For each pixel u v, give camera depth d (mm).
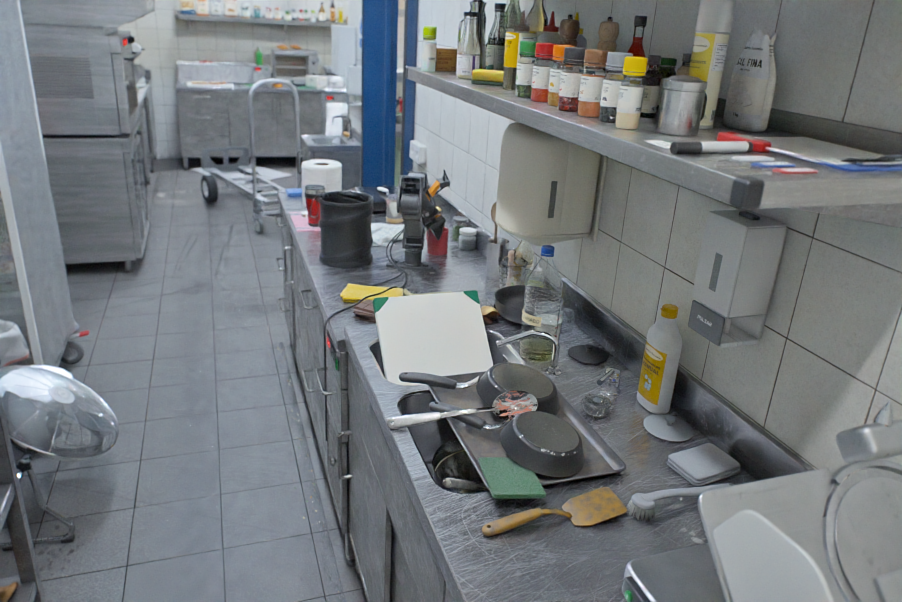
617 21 1790
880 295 1131
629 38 1745
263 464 2833
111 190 4437
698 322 1404
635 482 1378
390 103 4595
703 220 1529
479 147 2773
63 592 2177
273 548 2401
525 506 1293
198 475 2746
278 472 2790
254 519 2530
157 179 7111
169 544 2392
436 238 2693
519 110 1444
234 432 3032
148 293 4392
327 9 8014
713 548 864
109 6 4067
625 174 1806
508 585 1111
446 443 1628
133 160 4733
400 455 1423
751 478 1411
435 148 3319
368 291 2305
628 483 1374
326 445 2477
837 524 918
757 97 1229
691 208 1565
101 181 4399
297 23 7708
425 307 1967
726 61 1426
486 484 1318
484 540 1203
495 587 1106
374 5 4338
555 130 1300
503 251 2467
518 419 1432
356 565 2269
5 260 2697
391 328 1913
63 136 4313
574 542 1211
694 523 1274
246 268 4894
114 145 4347
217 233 5587
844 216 935
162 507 2563
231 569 2302
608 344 1908
